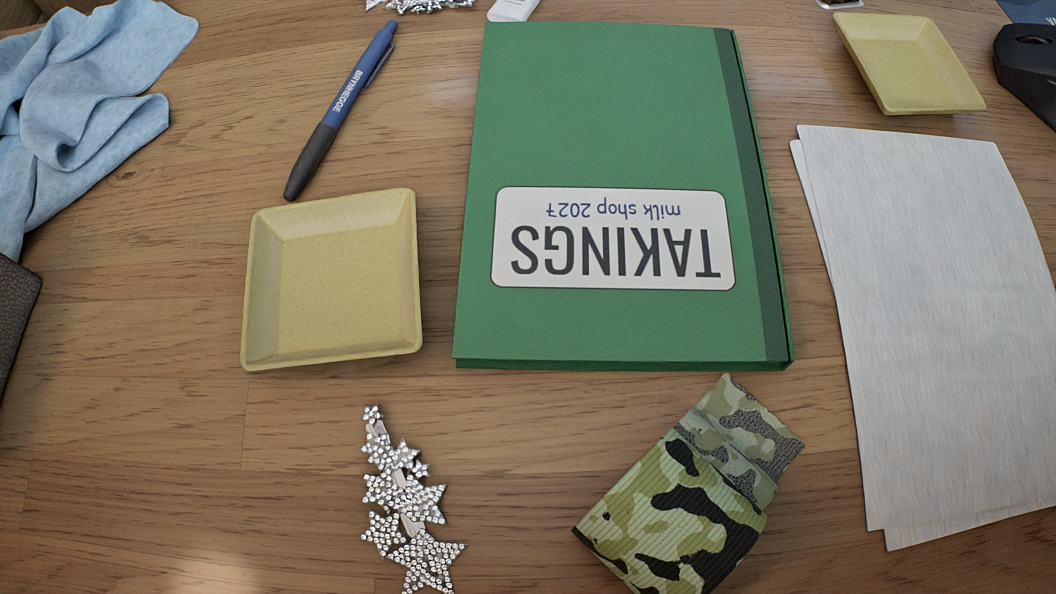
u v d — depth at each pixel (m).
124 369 0.283
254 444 0.267
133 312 0.297
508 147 0.314
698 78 0.332
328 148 0.333
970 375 0.268
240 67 0.370
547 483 0.259
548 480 0.259
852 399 0.269
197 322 0.294
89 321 0.295
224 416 0.273
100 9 0.371
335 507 0.255
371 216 0.305
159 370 0.283
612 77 0.333
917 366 0.271
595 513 0.207
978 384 0.266
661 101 0.325
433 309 0.294
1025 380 0.265
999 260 0.295
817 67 0.357
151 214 0.323
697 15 0.376
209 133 0.347
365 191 0.323
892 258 0.297
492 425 0.270
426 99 0.349
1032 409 0.258
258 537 0.249
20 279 0.286
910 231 0.303
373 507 0.255
